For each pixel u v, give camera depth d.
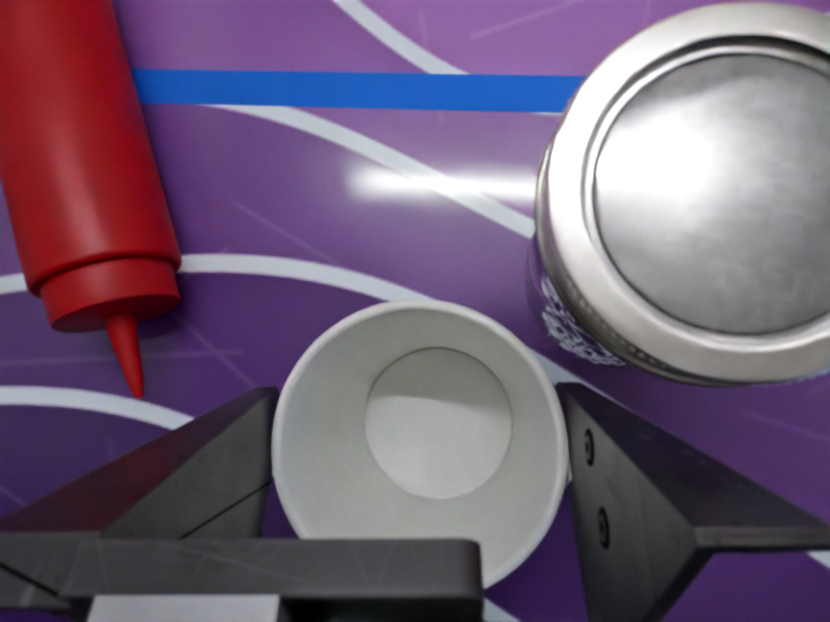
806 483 0.230
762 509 0.088
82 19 0.235
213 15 0.275
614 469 0.120
